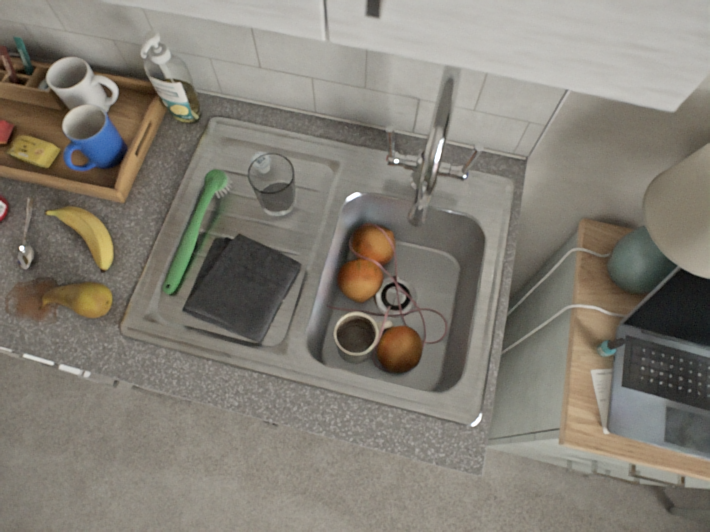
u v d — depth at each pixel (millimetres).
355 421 773
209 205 916
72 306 786
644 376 933
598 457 1080
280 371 797
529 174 1011
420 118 925
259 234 895
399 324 984
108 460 1584
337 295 1006
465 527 1518
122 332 820
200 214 869
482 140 939
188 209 906
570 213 1103
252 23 424
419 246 1045
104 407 1646
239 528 1514
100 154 883
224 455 1593
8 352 913
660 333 958
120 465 1579
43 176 897
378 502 1544
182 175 935
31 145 926
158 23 861
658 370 938
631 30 342
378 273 940
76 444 1601
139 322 827
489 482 1566
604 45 359
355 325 963
